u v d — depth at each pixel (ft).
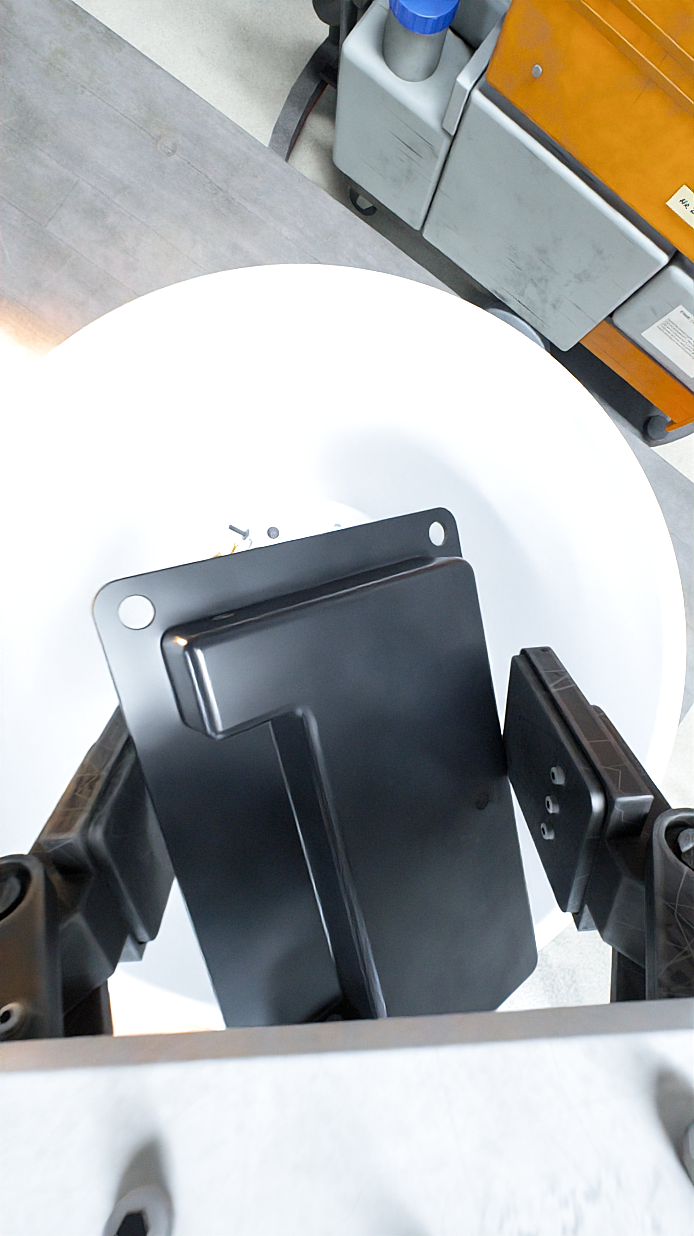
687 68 1.838
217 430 0.976
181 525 1.334
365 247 1.763
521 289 3.275
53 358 0.571
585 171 2.455
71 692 0.906
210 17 3.779
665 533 0.662
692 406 3.323
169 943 0.715
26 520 0.705
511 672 0.333
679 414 3.457
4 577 0.702
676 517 1.950
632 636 0.748
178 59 3.776
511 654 1.139
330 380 0.854
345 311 0.651
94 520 0.891
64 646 0.898
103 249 1.674
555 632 0.960
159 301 0.580
